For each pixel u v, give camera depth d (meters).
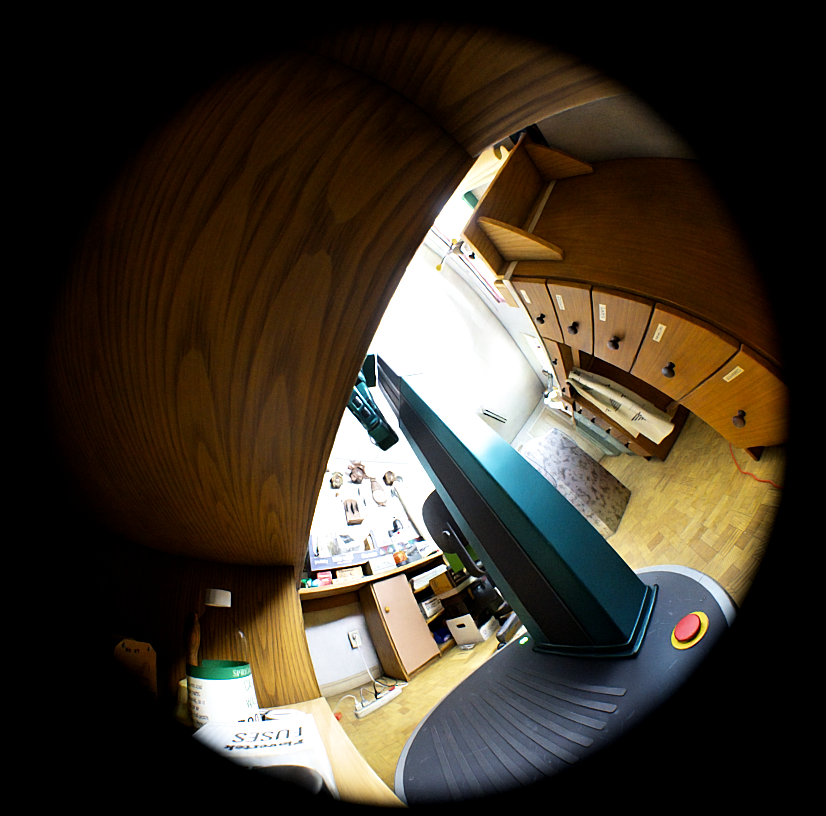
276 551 0.205
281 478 0.140
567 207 0.220
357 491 1.945
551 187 0.244
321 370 0.111
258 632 0.110
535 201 0.304
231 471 0.111
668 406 0.406
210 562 0.148
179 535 0.099
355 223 0.071
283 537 0.191
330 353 0.108
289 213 0.052
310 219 0.059
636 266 0.122
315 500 0.177
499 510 0.253
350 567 0.951
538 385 3.717
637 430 0.416
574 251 0.232
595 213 0.161
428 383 0.562
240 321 0.071
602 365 0.834
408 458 2.863
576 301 0.281
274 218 0.050
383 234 0.080
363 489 2.019
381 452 2.514
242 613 0.120
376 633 0.664
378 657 0.579
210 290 0.052
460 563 0.803
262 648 0.090
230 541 0.149
